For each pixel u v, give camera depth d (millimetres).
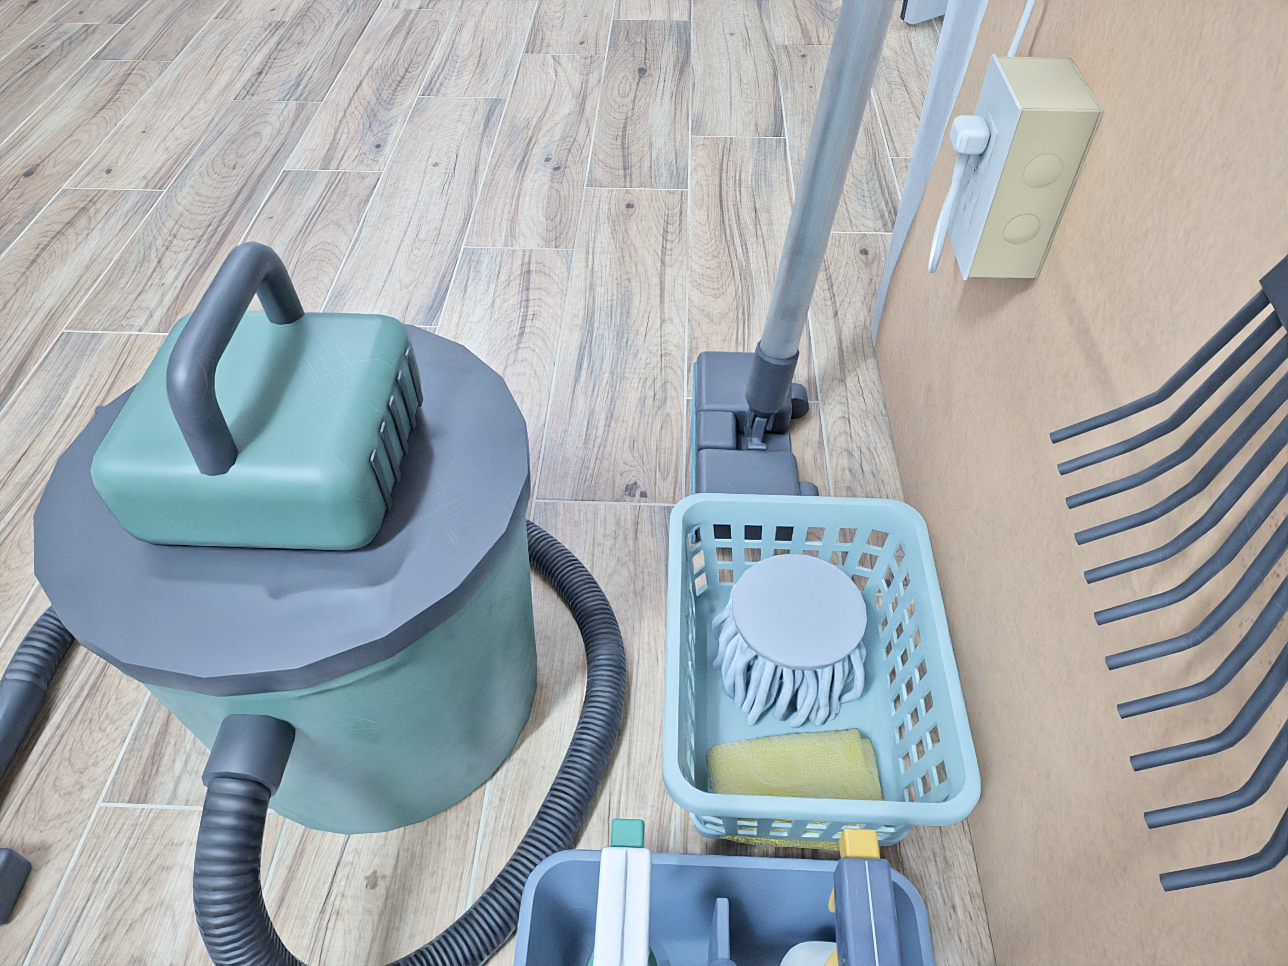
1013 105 520
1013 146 530
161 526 496
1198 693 302
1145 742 449
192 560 518
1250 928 366
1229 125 396
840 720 755
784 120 1454
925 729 662
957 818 575
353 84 1539
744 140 1410
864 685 776
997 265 592
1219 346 322
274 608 496
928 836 694
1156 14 461
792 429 987
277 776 513
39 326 1108
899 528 749
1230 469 387
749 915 615
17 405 1015
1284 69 362
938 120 839
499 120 1454
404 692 549
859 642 716
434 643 535
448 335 1095
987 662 670
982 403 698
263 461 473
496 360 1065
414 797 659
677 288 1157
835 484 934
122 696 775
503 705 671
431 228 1249
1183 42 435
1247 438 300
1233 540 300
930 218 858
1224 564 307
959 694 631
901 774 697
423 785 652
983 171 565
